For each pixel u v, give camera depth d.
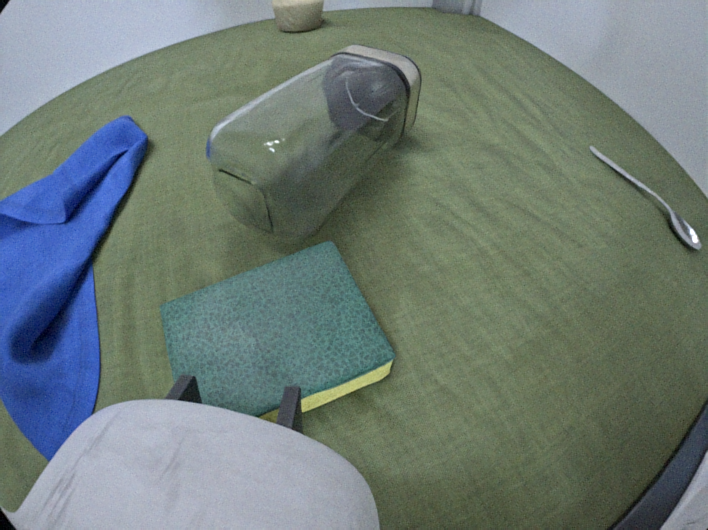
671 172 0.243
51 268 0.147
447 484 0.109
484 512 0.102
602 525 0.090
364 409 0.127
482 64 0.319
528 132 0.243
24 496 0.071
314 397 0.117
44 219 0.168
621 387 0.128
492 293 0.158
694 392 0.120
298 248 0.169
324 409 0.126
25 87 0.262
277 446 0.051
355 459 0.115
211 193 0.190
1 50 0.171
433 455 0.116
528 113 0.262
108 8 0.266
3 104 0.247
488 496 0.106
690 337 0.141
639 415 0.119
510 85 0.293
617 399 0.125
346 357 0.115
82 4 0.233
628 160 0.240
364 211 0.184
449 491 0.108
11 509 0.054
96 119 0.253
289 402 0.080
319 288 0.130
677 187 0.229
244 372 0.110
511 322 0.149
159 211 0.181
